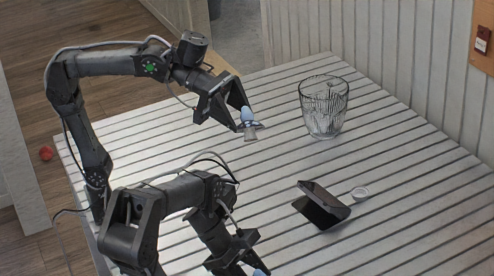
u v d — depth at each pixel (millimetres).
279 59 3068
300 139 1958
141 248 1058
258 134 1998
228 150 1942
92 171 1671
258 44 4275
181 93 3819
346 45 2468
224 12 4767
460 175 1751
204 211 1312
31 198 2781
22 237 2857
